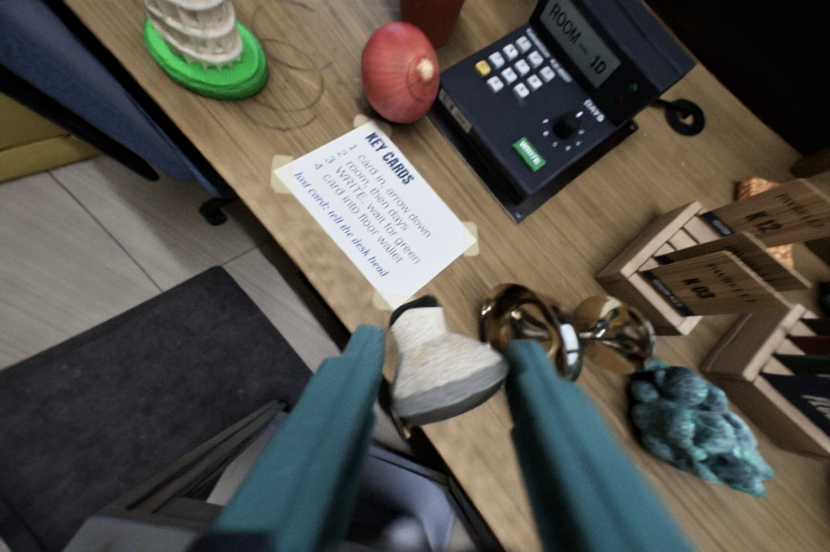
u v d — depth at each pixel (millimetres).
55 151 878
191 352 855
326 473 61
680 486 275
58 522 742
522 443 95
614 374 290
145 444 793
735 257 252
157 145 449
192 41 239
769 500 290
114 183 934
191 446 807
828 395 261
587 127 330
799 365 285
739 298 244
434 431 239
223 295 907
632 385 280
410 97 255
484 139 297
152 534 317
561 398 83
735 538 274
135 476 777
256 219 992
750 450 258
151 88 260
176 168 485
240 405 846
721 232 318
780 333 302
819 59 485
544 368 95
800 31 493
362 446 90
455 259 284
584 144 323
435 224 288
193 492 424
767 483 294
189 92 267
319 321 951
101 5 269
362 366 90
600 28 306
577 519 59
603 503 60
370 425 97
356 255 261
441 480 786
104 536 311
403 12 327
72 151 897
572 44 328
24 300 827
